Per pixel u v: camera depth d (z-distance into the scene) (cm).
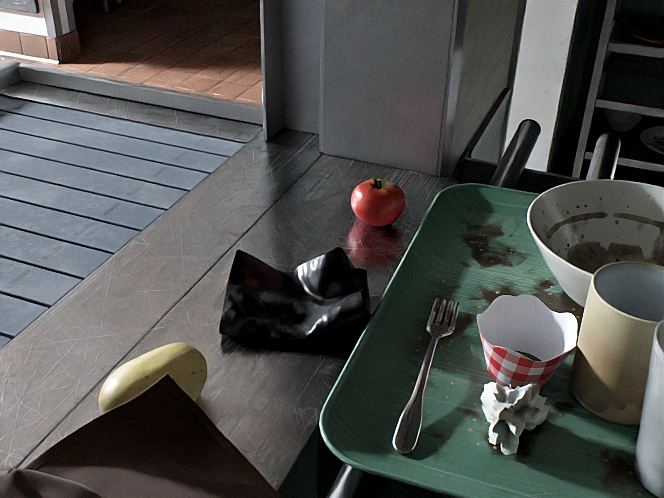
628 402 59.0
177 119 109.7
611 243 79.9
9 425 59.8
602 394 59.8
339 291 73.0
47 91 117.5
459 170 105.7
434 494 72.1
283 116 106.5
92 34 430.8
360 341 65.9
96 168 97.3
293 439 59.1
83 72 381.0
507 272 78.2
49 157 99.6
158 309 72.4
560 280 70.9
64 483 48.8
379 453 57.5
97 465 56.4
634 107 237.3
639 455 58.1
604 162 100.5
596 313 57.8
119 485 54.9
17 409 61.2
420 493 72.7
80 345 67.9
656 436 59.7
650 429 60.3
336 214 87.8
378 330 68.1
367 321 71.5
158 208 89.7
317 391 63.6
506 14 118.0
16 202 89.7
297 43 100.3
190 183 94.4
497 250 81.6
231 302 69.5
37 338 68.5
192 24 449.7
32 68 119.0
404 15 87.8
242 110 108.4
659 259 78.1
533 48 226.5
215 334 69.5
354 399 61.4
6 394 62.6
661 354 56.2
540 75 229.6
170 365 58.8
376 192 82.9
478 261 79.8
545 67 227.9
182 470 56.2
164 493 54.4
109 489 54.6
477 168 107.9
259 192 91.8
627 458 57.8
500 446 58.6
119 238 83.6
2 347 68.3
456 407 61.9
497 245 82.4
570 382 63.9
